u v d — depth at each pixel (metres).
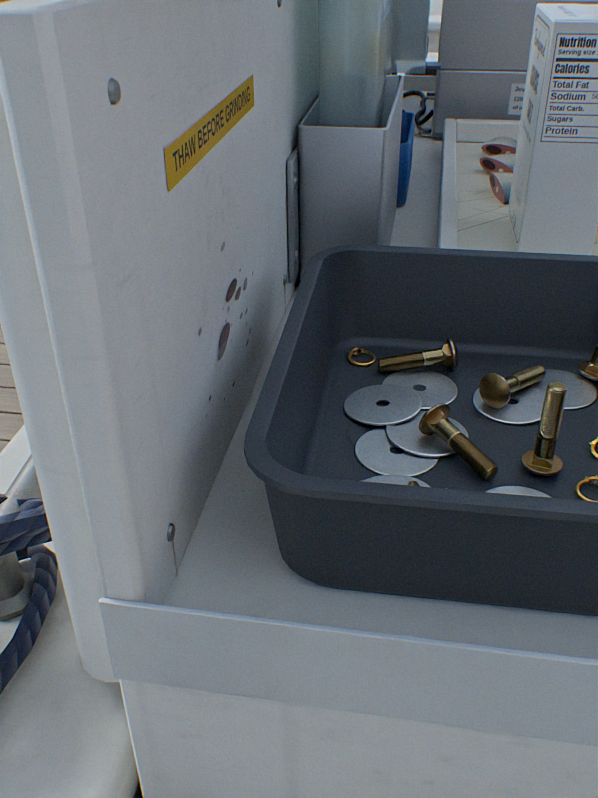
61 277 0.260
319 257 0.543
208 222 0.393
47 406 0.351
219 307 0.429
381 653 0.329
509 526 0.331
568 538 0.330
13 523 0.465
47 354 0.337
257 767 0.394
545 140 0.629
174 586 0.383
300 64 0.615
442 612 0.367
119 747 0.442
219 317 0.431
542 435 0.436
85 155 0.248
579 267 0.537
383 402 0.515
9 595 0.521
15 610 0.520
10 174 0.295
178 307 0.356
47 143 0.236
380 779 0.382
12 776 0.427
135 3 0.278
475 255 0.544
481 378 0.540
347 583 0.371
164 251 0.331
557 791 0.363
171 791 0.420
